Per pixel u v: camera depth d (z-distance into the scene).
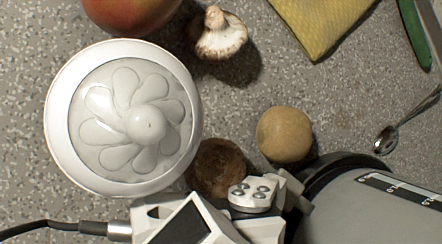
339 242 0.244
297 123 0.274
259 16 0.299
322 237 0.258
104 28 0.208
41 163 0.230
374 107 0.363
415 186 0.253
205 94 0.281
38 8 0.224
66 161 0.127
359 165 0.325
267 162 0.308
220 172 0.252
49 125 0.126
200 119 0.148
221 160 0.252
